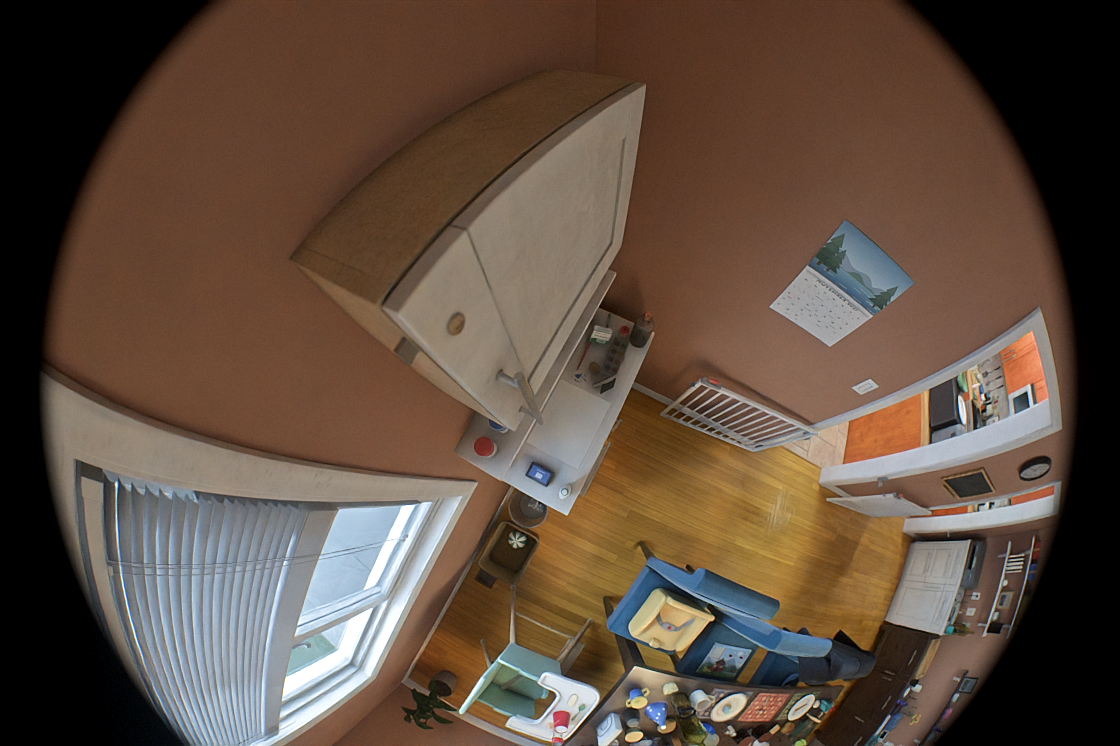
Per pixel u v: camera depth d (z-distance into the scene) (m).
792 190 0.478
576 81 0.299
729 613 1.166
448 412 0.683
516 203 0.223
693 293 1.021
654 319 1.298
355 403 0.384
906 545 1.371
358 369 0.366
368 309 0.194
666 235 0.853
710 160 0.547
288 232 0.185
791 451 1.878
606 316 1.258
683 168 0.610
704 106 0.424
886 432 1.365
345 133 0.175
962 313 0.270
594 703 0.839
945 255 0.241
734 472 1.871
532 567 1.743
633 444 1.981
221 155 0.076
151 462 0.080
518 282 0.315
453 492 0.893
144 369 0.074
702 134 0.494
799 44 0.161
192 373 0.131
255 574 0.240
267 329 0.208
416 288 0.173
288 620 0.299
